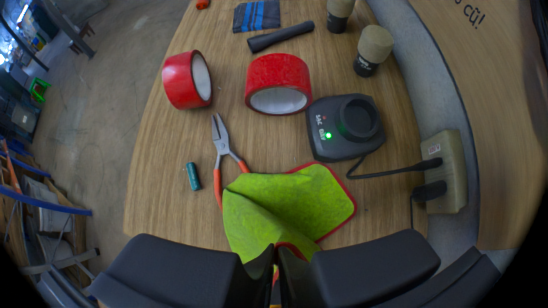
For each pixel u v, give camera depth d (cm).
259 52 38.8
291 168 26.6
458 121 15.9
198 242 22.0
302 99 28.3
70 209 68.9
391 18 33.8
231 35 42.8
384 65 33.3
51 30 370.2
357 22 40.3
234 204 18.5
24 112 130.7
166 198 26.0
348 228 20.7
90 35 241.2
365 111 25.2
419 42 25.0
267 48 39.1
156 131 32.7
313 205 23.2
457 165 13.4
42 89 196.1
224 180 26.9
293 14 44.0
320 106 26.7
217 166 27.2
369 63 28.7
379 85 31.2
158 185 27.3
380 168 24.2
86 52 185.2
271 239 10.6
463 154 13.7
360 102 24.8
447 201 12.7
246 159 28.2
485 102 9.9
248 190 23.4
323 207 22.8
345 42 37.4
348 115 25.4
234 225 16.8
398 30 31.7
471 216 8.7
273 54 24.7
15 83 164.2
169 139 31.5
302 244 9.9
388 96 29.9
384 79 31.7
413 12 25.1
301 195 23.6
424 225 17.2
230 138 30.3
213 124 30.8
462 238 8.4
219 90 35.3
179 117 33.6
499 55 7.0
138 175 28.4
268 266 5.4
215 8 50.3
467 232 8.0
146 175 28.3
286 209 22.9
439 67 20.2
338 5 31.8
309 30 39.3
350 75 33.2
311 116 26.3
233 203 18.9
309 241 12.4
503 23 5.3
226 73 37.2
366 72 30.9
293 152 27.8
